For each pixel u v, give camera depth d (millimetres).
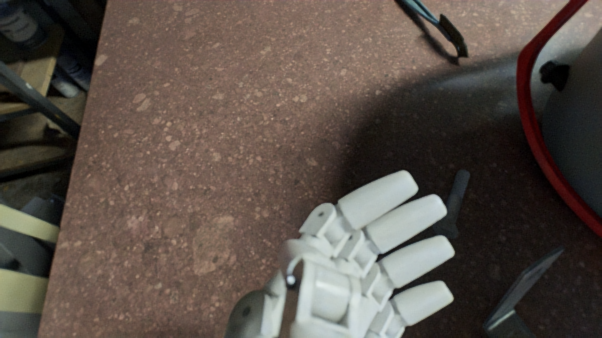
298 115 385
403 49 422
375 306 136
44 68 1077
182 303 289
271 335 95
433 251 134
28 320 494
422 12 437
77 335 285
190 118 402
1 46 1172
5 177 1364
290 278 69
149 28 510
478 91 374
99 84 454
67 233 339
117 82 452
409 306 141
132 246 323
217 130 387
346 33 451
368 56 423
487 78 382
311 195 330
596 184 269
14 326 478
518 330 249
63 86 1338
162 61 465
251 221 322
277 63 436
